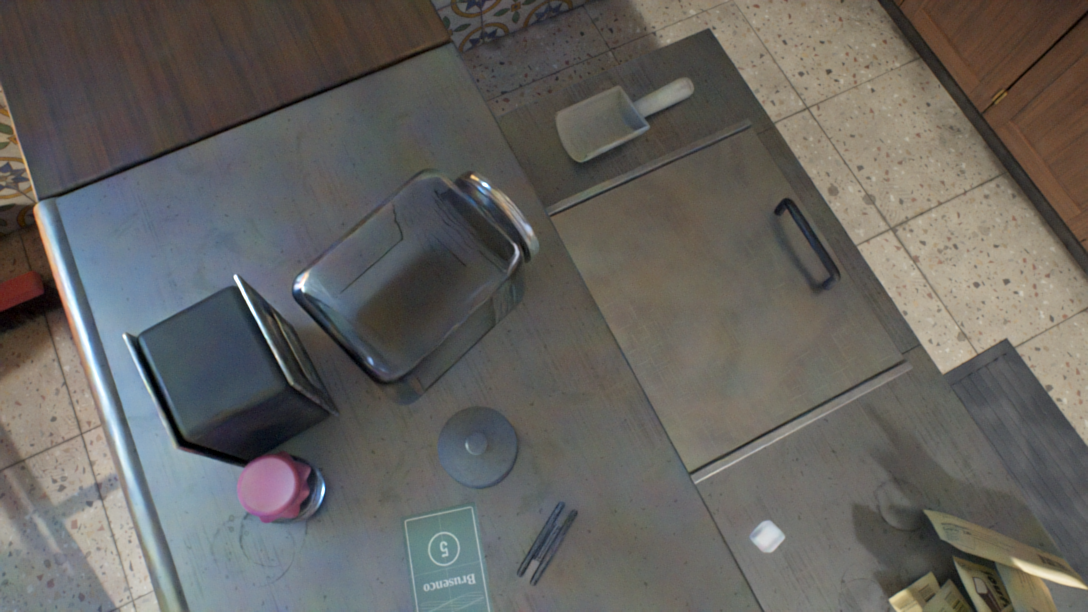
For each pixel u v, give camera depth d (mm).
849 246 938
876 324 894
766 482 844
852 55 2104
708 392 863
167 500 650
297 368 609
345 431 672
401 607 627
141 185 744
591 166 964
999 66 1829
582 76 2061
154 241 725
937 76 2080
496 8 1978
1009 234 1941
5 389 1752
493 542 645
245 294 564
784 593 807
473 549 642
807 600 805
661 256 915
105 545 1650
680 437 846
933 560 821
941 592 789
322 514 649
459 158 762
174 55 792
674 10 2138
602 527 652
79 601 1613
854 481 846
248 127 767
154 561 633
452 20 1939
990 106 1934
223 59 792
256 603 626
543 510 655
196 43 797
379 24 811
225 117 770
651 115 990
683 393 862
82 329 695
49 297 1761
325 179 751
